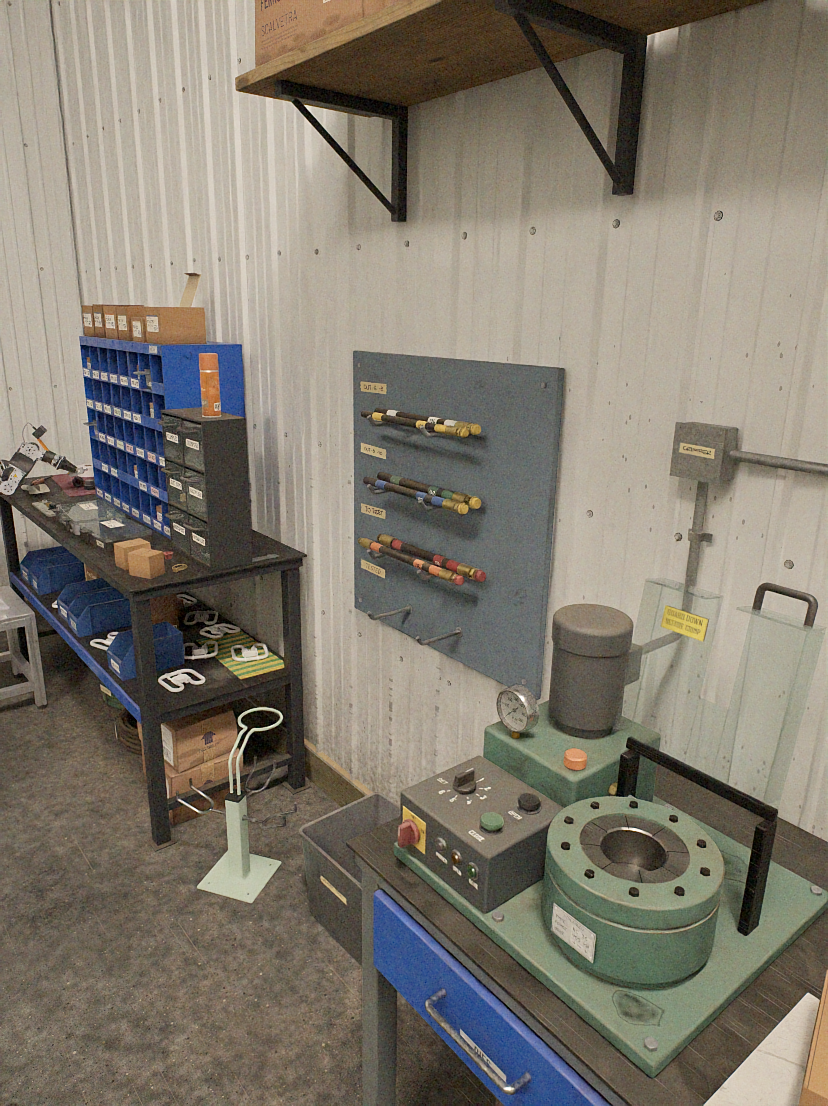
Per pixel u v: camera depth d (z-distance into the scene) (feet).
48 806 9.458
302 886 8.218
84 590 11.170
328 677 9.362
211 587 11.624
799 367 4.388
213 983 7.021
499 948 3.848
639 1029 3.328
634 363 5.294
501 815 4.148
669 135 4.805
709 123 4.547
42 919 7.719
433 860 4.207
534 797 4.210
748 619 4.965
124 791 9.775
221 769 9.323
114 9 10.789
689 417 5.039
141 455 9.737
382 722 8.588
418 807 4.233
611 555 5.728
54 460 11.231
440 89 5.958
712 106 4.516
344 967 7.215
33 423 14.150
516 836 3.984
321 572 9.060
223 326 9.913
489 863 3.852
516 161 5.783
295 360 8.698
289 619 9.136
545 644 6.415
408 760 8.290
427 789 4.363
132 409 9.734
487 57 5.190
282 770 10.275
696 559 5.040
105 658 9.663
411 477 7.209
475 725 7.304
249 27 8.261
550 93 5.446
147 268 11.395
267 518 9.882
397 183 6.607
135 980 7.039
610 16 4.439
